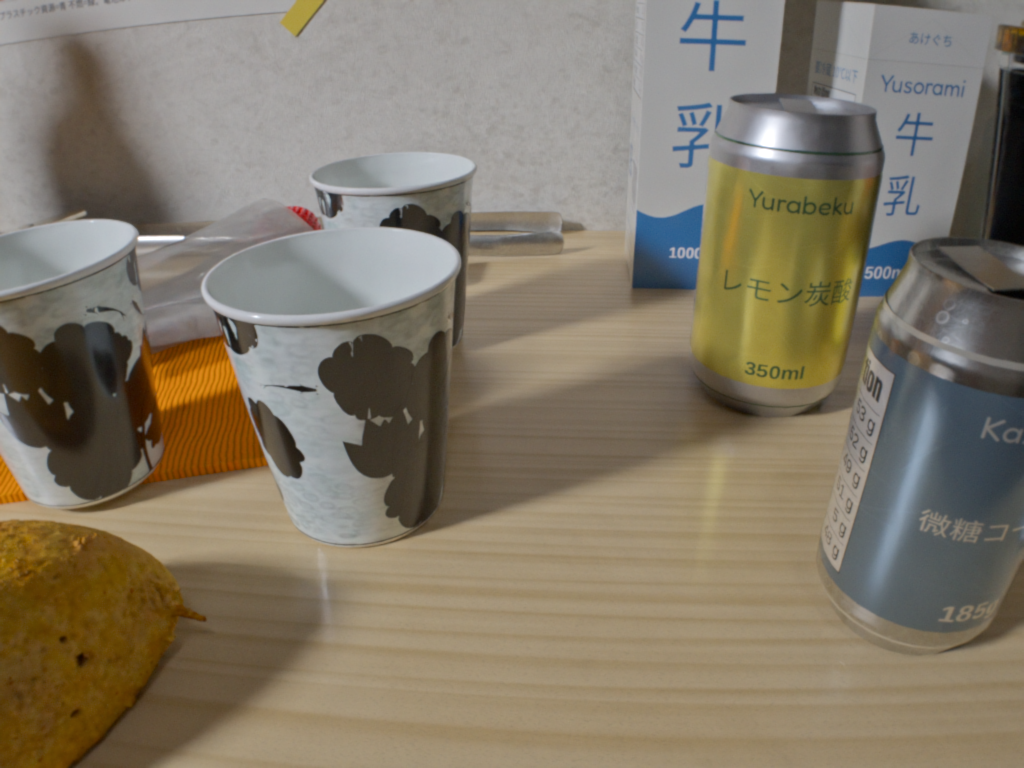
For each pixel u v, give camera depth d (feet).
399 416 0.674
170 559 0.736
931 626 0.564
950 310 0.472
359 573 0.720
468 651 0.633
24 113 1.594
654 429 0.945
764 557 0.730
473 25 1.486
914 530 0.535
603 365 1.103
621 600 0.684
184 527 0.781
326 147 1.627
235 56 1.528
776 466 0.868
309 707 0.580
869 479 0.560
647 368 1.092
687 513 0.795
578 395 1.025
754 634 0.642
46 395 0.699
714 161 0.865
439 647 0.637
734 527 0.772
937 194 1.240
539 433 0.941
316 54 1.524
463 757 0.541
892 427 0.527
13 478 0.837
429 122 1.592
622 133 1.588
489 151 1.620
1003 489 0.489
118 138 1.624
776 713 0.567
